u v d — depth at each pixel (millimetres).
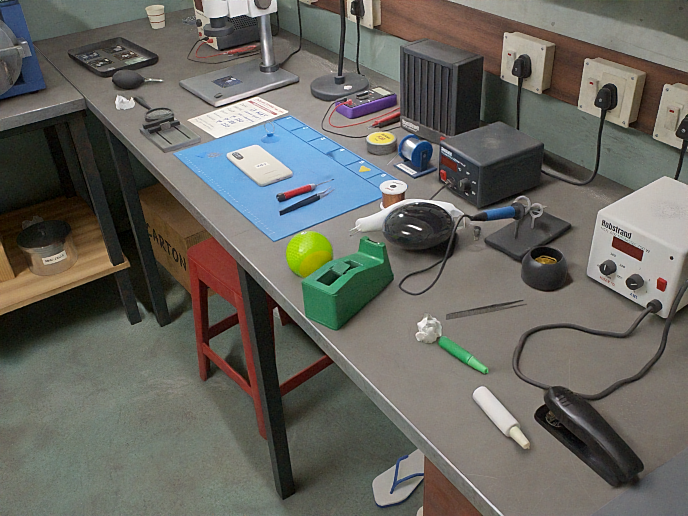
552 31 1310
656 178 1234
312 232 1077
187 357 2108
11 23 1716
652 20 1131
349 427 1852
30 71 1792
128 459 1800
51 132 2328
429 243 1103
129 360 2109
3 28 1702
